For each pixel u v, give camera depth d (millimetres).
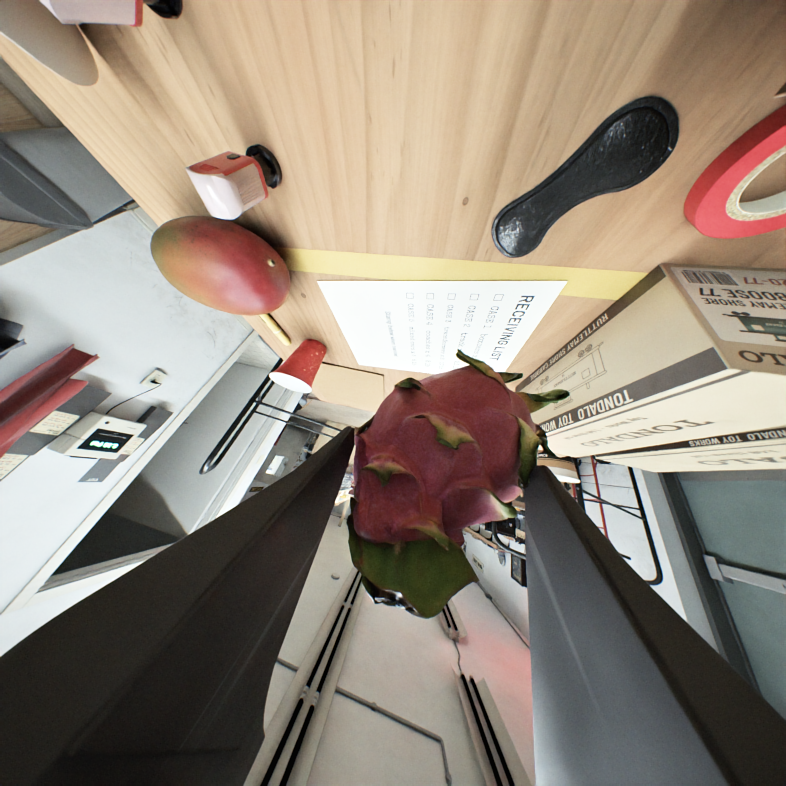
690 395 140
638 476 2111
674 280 157
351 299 290
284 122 152
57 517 1026
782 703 1269
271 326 384
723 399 136
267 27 119
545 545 56
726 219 129
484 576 4554
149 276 1129
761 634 1391
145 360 1199
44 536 1002
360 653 1991
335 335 382
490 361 336
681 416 163
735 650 1445
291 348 474
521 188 152
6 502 880
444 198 168
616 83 108
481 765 1311
